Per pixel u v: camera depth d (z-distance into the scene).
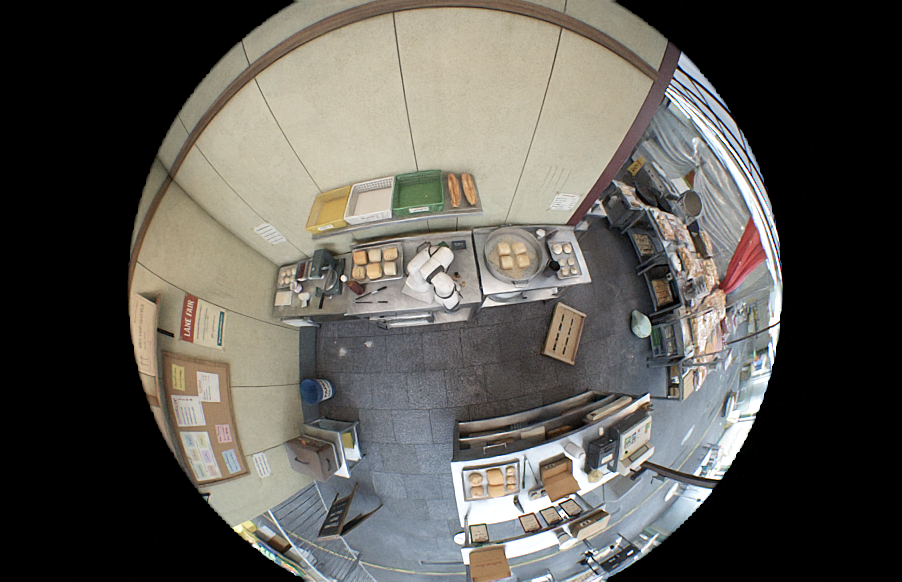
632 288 2.119
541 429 1.184
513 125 0.646
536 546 0.309
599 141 0.653
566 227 1.409
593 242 2.356
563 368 1.815
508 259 1.269
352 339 1.928
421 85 0.453
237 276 0.891
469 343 1.928
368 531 0.991
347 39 0.192
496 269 1.310
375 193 0.898
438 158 0.807
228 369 0.657
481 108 0.570
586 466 0.748
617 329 1.934
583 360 1.832
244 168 0.472
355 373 1.805
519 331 1.963
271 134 0.413
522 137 0.705
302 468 0.803
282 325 1.399
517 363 1.852
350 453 1.373
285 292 1.318
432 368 1.843
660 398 1.345
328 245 1.322
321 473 0.817
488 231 1.410
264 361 1.073
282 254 1.269
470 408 1.706
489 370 1.834
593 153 0.737
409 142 0.700
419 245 1.330
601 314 2.006
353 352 1.880
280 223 0.946
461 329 1.976
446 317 1.867
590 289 2.116
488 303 1.758
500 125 0.649
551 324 1.938
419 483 1.390
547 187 1.026
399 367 1.842
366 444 1.535
